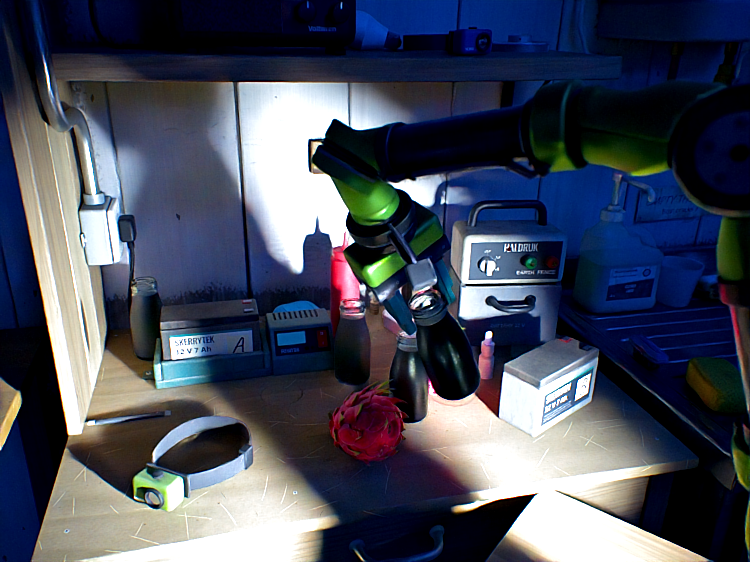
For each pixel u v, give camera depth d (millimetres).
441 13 1157
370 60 900
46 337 1160
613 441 931
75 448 892
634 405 1018
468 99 1229
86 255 1034
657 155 395
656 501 959
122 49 916
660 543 789
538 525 809
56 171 895
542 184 1337
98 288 1133
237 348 1053
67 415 904
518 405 938
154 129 1111
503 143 468
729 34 1019
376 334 1220
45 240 810
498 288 1136
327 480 838
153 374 1064
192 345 1031
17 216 1110
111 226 1029
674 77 1177
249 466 858
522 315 1161
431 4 1147
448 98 1218
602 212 1252
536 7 1196
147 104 1093
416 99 1203
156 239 1181
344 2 909
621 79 1292
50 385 1237
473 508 875
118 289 1199
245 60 860
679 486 1792
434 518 864
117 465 861
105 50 884
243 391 1029
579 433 946
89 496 806
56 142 911
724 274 404
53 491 814
